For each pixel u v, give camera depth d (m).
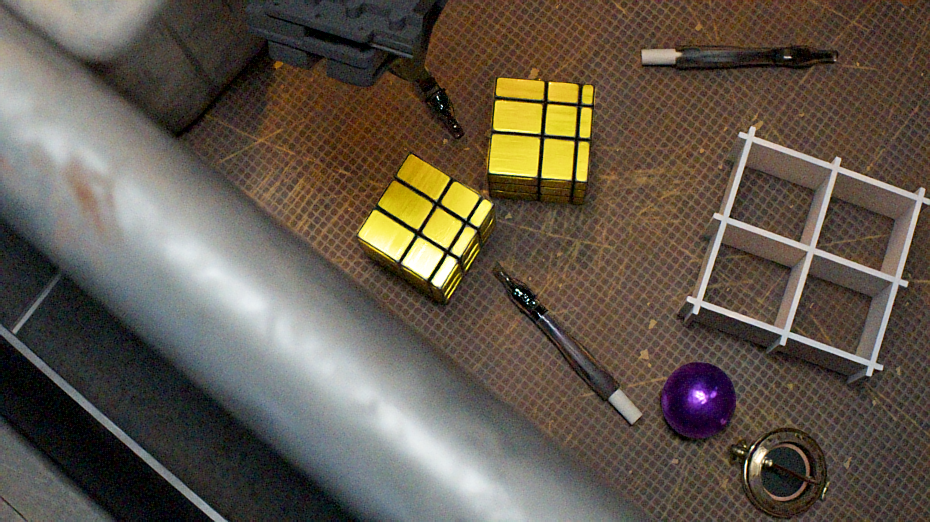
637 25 0.884
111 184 0.244
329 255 0.887
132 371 1.460
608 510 0.229
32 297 1.488
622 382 0.850
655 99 0.875
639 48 0.881
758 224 0.853
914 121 0.849
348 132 0.898
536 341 0.861
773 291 0.845
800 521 0.821
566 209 0.871
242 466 1.429
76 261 0.249
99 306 1.476
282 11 0.625
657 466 0.839
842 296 0.839
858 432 0.824
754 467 0.813
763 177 0.857
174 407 1.448
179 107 0.867
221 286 0.238
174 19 0.773
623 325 0.855
